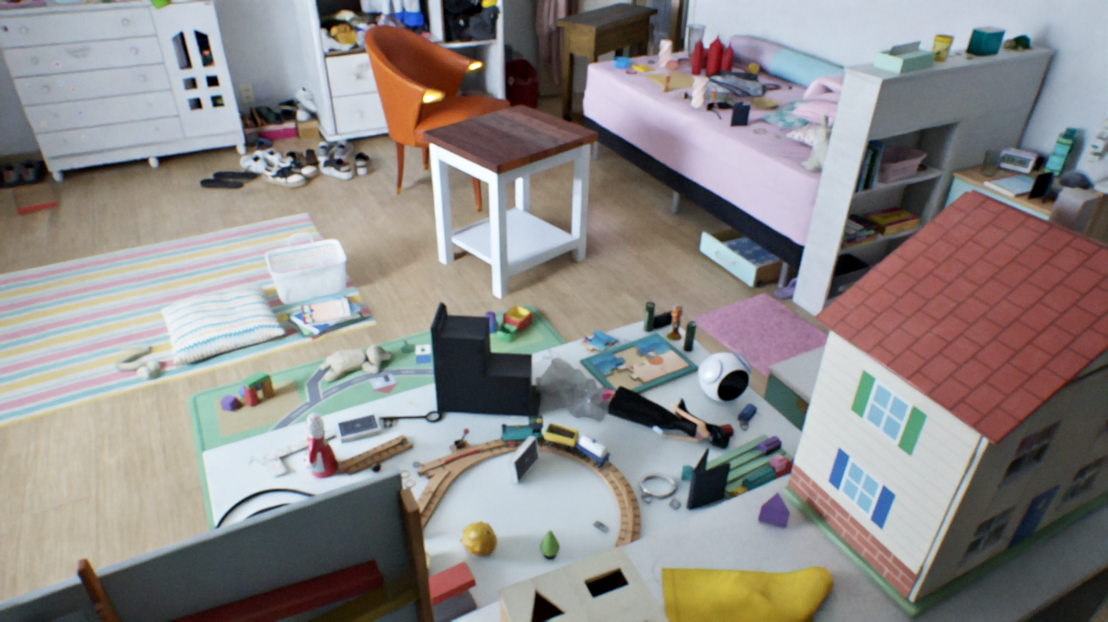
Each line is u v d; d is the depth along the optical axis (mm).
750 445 1593
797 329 3003
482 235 3385
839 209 2830
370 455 1544
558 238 3374
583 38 4634
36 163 4170
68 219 3716
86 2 3734
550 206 3940
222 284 3213
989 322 899
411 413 1677
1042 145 3056
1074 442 996
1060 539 1133
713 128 3389
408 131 3721
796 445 1611
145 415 2510
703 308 3129
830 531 1123
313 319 2925
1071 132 2862
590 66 4227
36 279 3222
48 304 3060
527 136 3065
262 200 3940
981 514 965
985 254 958
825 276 2983
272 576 672
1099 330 836
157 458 2342
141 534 2093
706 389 1696
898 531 1007
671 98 3726
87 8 3728
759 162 3158
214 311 2868
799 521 1153
